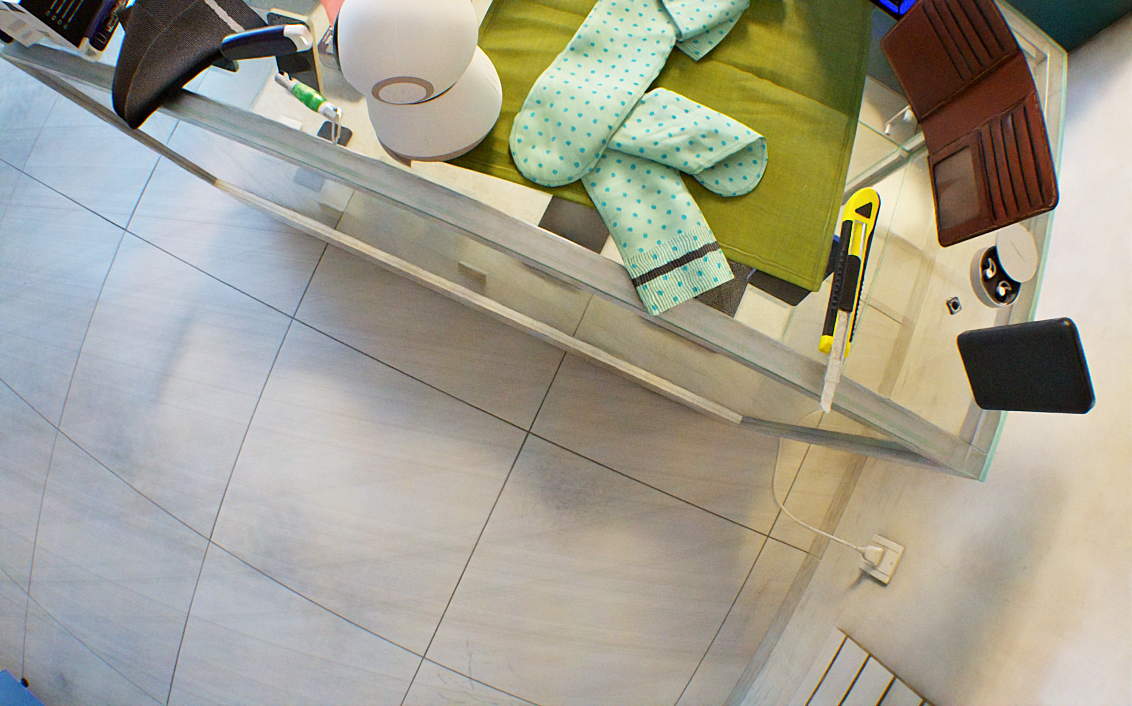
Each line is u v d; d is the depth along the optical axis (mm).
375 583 1374
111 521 1368
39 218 1396
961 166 403
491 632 1373
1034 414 799
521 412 1392
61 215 1397
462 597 1376
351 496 1381
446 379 1393
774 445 1396
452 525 1382
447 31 311
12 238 1393
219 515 1374
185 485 1376
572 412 1394
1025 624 624
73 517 1366
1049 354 332
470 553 1380
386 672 1366
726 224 450
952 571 846
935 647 789
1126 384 601
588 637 1375
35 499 1366
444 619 1373
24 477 1368
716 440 1395
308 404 1387
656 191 443
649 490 1389
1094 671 459
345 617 1370
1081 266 775
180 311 1392
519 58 453
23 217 1396
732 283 1147
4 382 1379
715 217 450
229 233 1401
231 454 1381
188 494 1375
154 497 1373
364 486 1382
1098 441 627
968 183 396
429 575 1377
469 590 1376
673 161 437
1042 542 667
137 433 1379
